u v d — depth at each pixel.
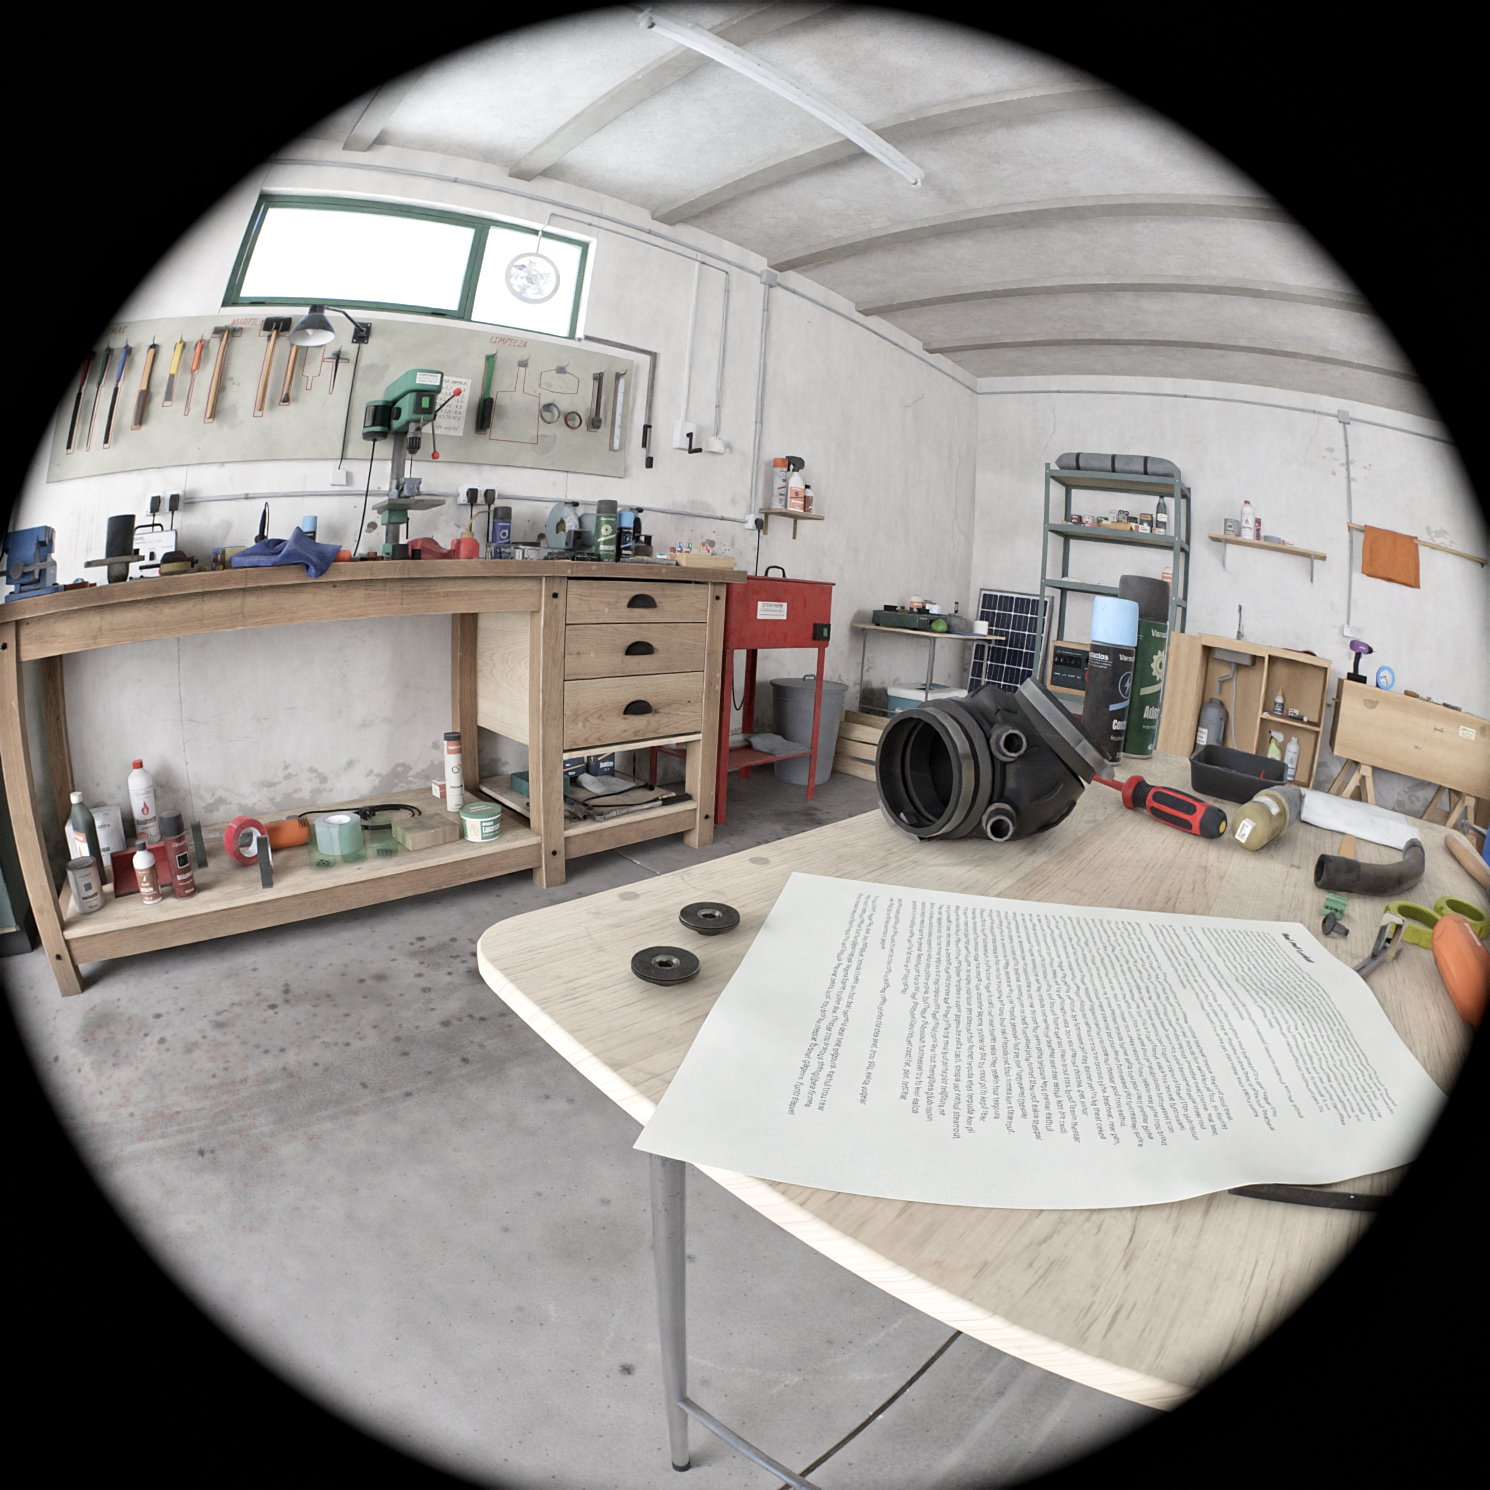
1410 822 0.498
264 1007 1.158
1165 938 0.288
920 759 0.456
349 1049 1.106
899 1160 0.164
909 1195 0.150
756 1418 0.510
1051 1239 0.130
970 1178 0.155
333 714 1.966
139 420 1.187
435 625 2.164
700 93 1.362
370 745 2.084
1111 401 3.599
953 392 4.045
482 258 1.887
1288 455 2.843
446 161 1.567
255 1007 1.149
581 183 1.946
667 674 2.085
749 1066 0.204
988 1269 0.123
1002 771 0.389
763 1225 0.845
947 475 4.154
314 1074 1.008
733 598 2.373
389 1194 0.787
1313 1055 0.179
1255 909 0.317
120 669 1.387
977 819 0.395
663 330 2.474
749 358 2.824
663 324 2.465
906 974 0.265
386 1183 0.808
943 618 3.649
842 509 3.493
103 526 1.229
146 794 1.432
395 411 1.671
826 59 1.142
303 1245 0.632
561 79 1.213
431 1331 0.565
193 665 1.577
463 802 2.051
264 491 1.612
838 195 2.043
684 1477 0.414
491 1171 0.889
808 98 1.299
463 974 1.444
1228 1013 0.218
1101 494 3.810
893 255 2.551
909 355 3.641
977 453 4.368
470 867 1.754
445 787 2.146
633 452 2.548
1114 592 3.519
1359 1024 0.189
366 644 2.001
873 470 3.610
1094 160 1.387
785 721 3.111
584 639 1.854
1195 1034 0.209
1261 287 1.733
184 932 1.186
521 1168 0.908
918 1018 0.234
